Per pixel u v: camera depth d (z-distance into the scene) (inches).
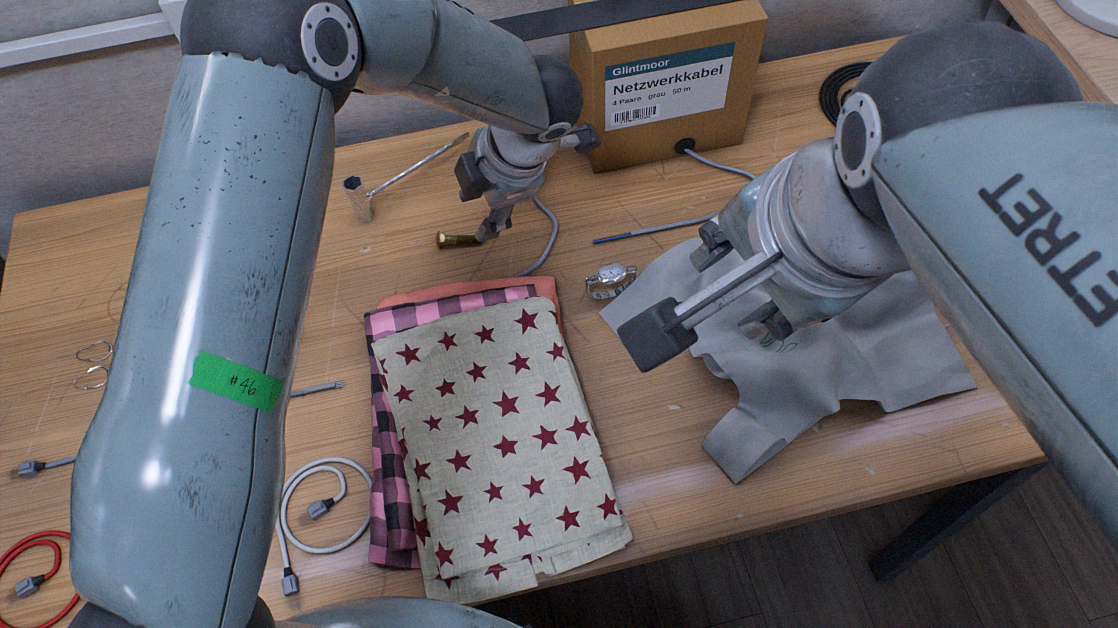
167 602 14.51
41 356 36.19
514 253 38.02
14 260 39.17
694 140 39.92
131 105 38.25
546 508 30.61
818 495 31.25
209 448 14.81
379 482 31.36
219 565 14.98
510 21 34.78
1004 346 7.23
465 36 20.77
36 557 31.31
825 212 11.15
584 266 37.45
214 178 15.13
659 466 32.17
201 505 14.63
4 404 34.97
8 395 35.20
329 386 34.49
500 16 38.87
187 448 14.63
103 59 35.86
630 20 34.49
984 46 9.01
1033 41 9.30
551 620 58.31
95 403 34.80
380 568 30.53
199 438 14.76
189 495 14.52
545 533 30.31
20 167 39.75
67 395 35.07
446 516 30.00
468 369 33.23
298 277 16.24
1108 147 7.13
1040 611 57.05
